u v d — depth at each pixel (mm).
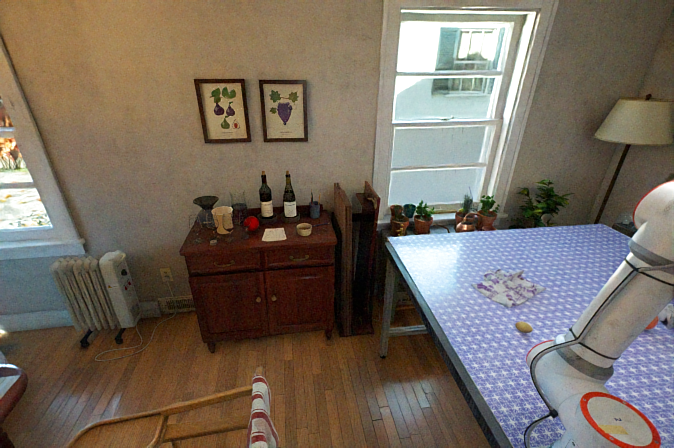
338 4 1775
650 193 633
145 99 1836
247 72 1851
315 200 2254
